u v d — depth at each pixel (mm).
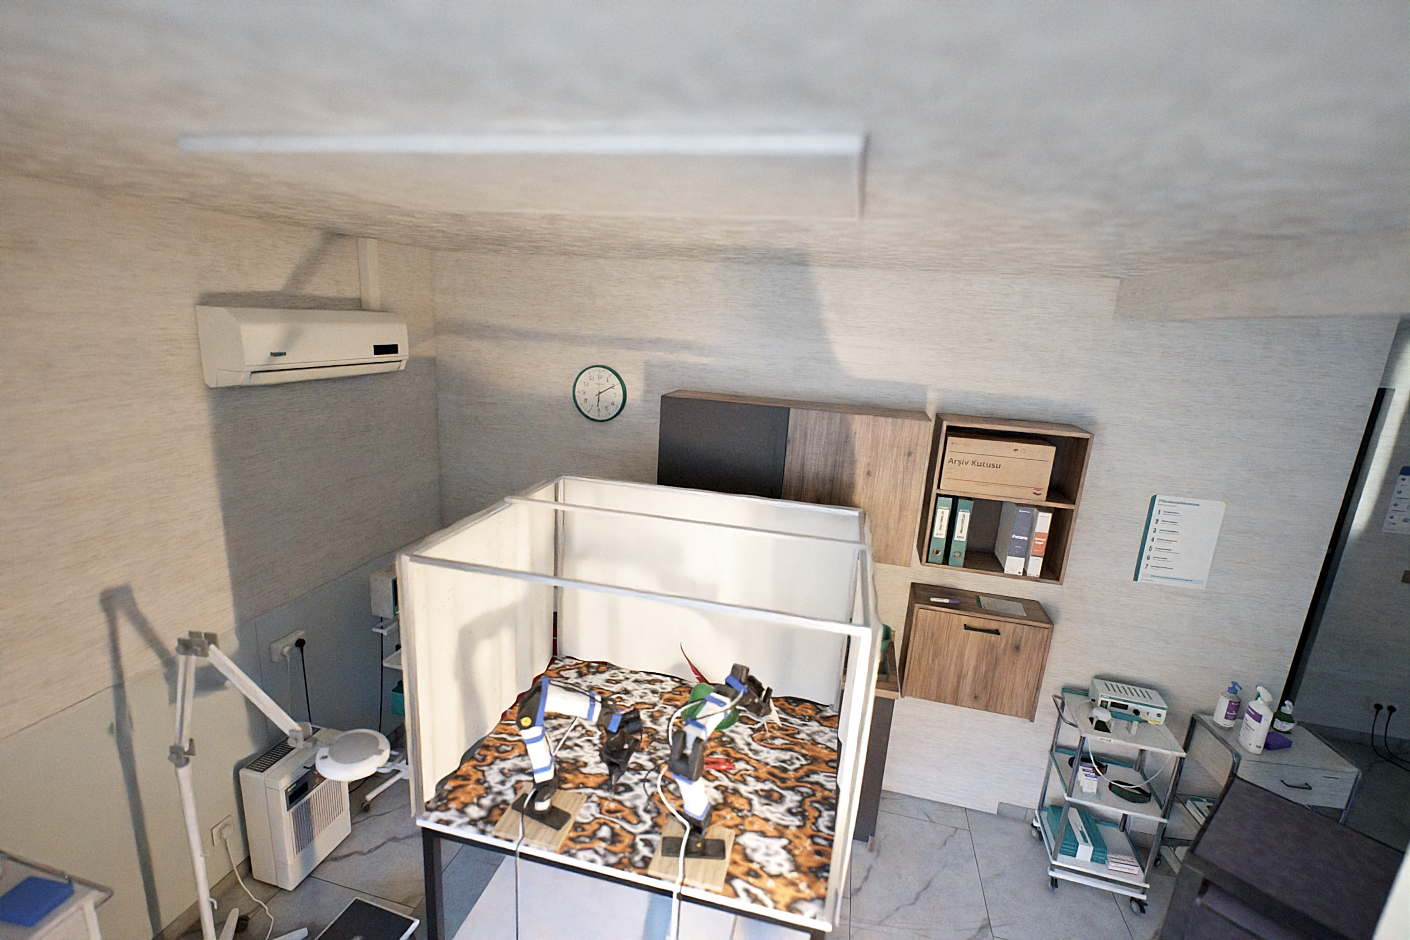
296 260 2680
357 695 3330
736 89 755
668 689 2818
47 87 922
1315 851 1898
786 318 3116
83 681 2084
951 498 2861
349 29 653
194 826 2121
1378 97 662
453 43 672
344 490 3084
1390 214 1192
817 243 2161
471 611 2267
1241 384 2718
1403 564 3968
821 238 2028
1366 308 1382
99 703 2137
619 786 2225
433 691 2101
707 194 1284
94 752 2139
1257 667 2944
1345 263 1458
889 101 763
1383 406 3858
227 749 2625
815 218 1495
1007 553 2852
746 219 1737
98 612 2104
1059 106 745
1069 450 2878
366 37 671
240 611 2612
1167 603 2977
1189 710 3057
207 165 1445
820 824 2112
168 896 2449
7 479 1836
